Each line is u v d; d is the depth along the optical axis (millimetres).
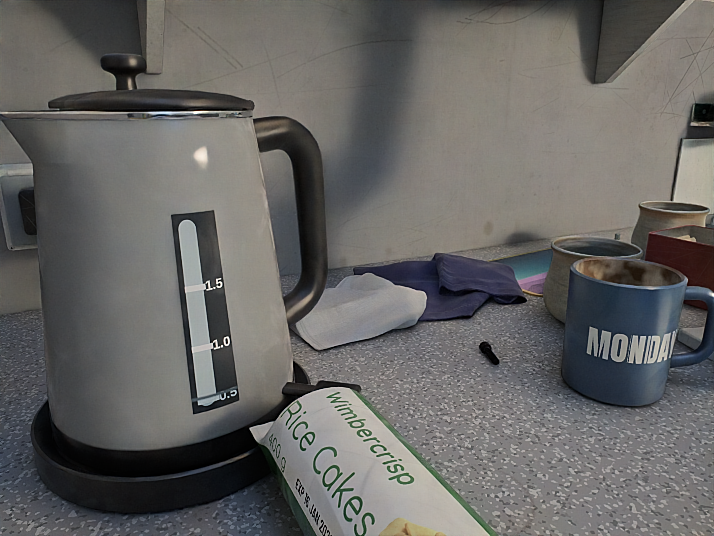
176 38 593
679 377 447
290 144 392
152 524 291
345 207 737
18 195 502
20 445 358
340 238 745
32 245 539
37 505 304
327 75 679
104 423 296
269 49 640
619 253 553
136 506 295
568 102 863
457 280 646
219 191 294
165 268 284
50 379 314
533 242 886
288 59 652
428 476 229
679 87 968
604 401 405
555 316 543
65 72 556
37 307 601
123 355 288
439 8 723
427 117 757
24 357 483
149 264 281
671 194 1034
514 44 790
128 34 573
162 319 287
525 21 788
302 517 248
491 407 403
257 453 317
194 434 304
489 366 466
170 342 291
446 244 828
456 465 338
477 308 599
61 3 540
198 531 286
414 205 785
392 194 764
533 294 636
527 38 797
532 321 563
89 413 298
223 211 297
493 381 441
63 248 284
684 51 950
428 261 703
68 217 280
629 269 442
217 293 299
